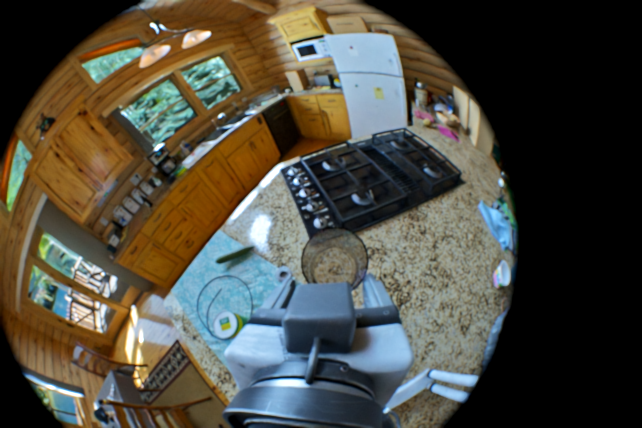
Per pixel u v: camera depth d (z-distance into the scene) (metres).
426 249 0.364
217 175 1.887
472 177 0.282
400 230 0.443
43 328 0.940
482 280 0.168
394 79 0.685
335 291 0.077
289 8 0.598
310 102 1.845
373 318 0.074
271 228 0.696
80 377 1.071
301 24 0.722
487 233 0.188
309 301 0.075
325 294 0.077
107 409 0.604
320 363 0.051
